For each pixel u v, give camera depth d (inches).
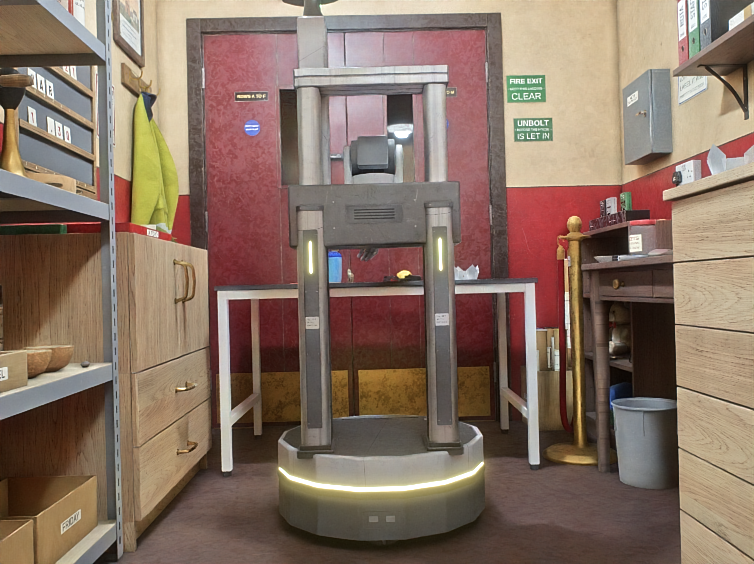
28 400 52.24
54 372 62.79
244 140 136.50
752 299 44.55
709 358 50.35
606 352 97.76
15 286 72.26
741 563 46.60
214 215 136.27
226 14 136.63
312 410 72.64
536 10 137.76
